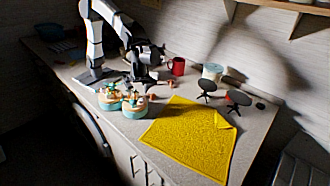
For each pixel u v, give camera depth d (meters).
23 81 1.515
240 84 0.961
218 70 0.875
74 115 1.178
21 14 1.309
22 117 1.642
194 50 1.095
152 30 1.274
